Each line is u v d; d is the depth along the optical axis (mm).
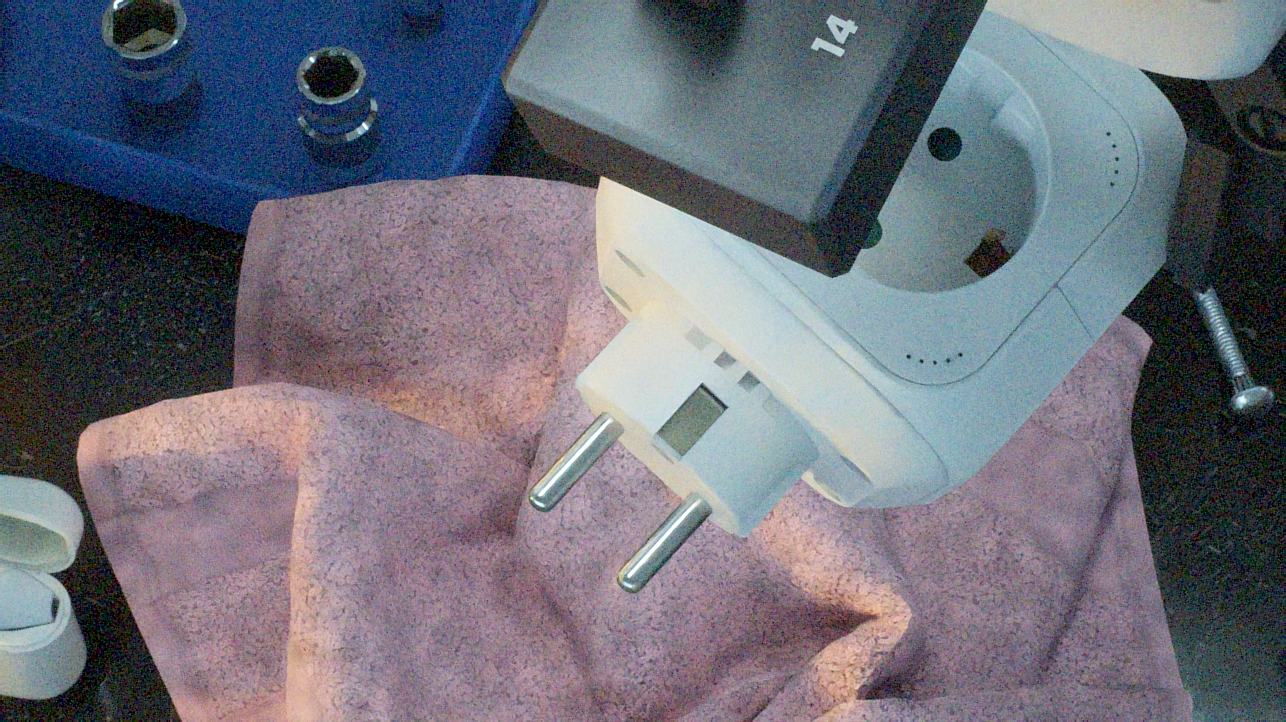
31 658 683
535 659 710
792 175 311
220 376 757
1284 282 767
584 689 699
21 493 681
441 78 800
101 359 760
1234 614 718
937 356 417
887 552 673
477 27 809
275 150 789
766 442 437
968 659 691
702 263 422
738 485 436
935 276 437
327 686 661
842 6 315
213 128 793
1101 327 428
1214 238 412
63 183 788
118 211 783
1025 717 658
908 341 417
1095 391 725
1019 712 658
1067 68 425
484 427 730
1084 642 711
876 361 417
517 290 737
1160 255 430
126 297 769
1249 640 715
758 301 421
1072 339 426
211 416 690
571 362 703
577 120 319
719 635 691
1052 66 425
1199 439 744
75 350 761
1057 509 709
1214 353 757
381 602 679
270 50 806
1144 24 360
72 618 689
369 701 659
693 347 436
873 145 315
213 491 701
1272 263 770
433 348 731
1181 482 737
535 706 704
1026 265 420
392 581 689
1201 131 398
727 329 425
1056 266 420
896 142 324
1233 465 740
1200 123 398
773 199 311
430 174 784
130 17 773
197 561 715
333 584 666
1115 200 423
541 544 698
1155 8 357
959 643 695
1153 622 713
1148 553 723
